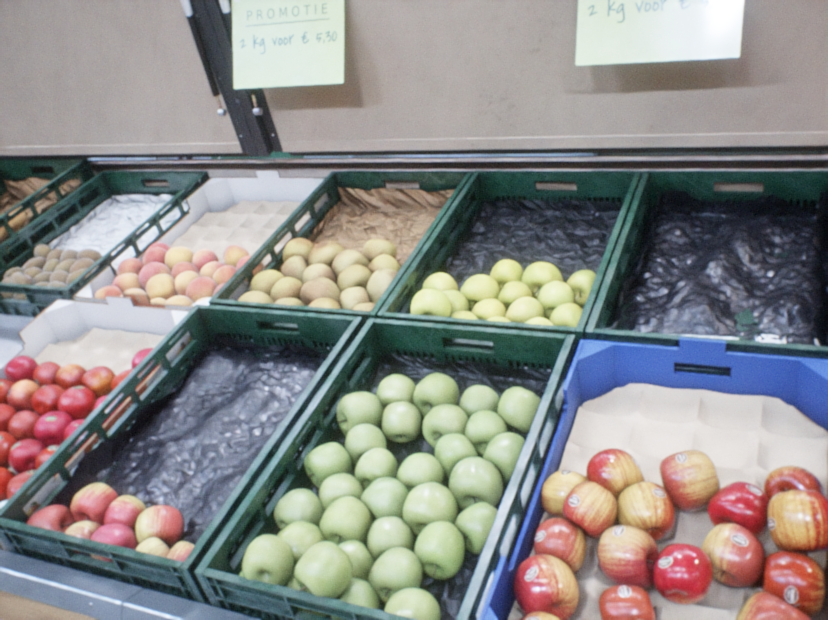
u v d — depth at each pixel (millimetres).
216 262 1974
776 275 1598
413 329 1544
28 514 1418
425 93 1910
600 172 1888
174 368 1687
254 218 2271
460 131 1939
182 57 2102
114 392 1547
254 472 1297
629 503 1134
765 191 1768
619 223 1691
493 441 1293
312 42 1859
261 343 1736
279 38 1894
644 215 1828
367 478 1308
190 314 1725
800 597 997
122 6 2072
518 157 1979
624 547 1079
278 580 1125
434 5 1768
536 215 1979
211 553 1175
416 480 1266
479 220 2016
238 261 1946
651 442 1332
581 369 1395
